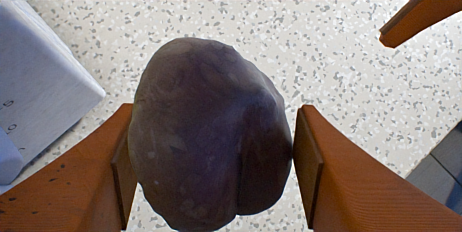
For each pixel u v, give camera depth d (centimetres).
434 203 7.8
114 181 9.3
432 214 7.6
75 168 8.6
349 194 8.1
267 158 11.3
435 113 26.9
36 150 22.5
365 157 9.3
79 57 26.1
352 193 8.1
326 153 9.4
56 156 25.0
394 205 7.8
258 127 11.1
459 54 27.7
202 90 10.0
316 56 27.0
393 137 26.5
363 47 27.4
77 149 9.3
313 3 27.7
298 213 25.3
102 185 8.4
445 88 27.2
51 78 17.3
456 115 27.0
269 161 11.3
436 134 26.7
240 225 25.0
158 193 9.5
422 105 26.9
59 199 7.7
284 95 26.5
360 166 8.9
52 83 17.7
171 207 9.6
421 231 7.1
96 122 25.4
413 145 26.5
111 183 9.0
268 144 11.3
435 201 7.9
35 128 20.1
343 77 26.9
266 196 11.5
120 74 26.0
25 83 16.0
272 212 25.2
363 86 26.9
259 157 11.2
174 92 9.7
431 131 26.7
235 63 11.2
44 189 8.0
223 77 10.5
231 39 26.9
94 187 8.2
